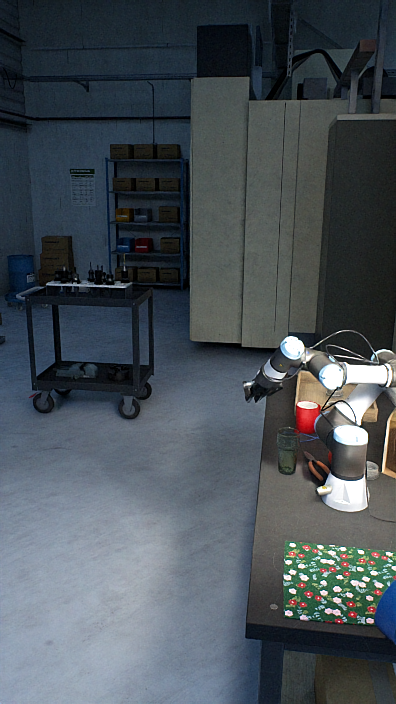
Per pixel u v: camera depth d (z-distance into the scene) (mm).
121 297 4199
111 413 4352
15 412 4358
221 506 3118
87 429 4070
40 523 2952
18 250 9353
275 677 1232
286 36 5875
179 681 2026
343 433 1552
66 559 2674
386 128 4214
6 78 8564
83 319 7283
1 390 4810
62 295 4256
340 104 5030
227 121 5251
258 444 3857
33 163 9575
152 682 2021
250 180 5314
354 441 1528
